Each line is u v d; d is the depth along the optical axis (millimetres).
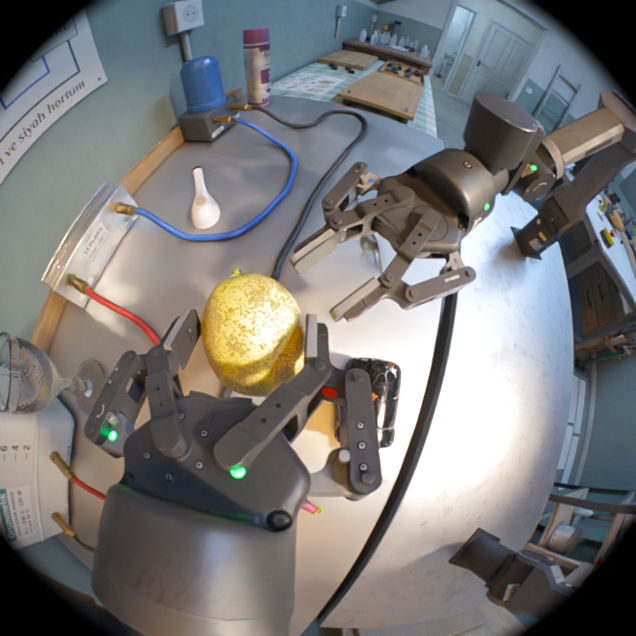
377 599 166
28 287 199
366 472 72
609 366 926
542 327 329
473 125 119
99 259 278
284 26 425
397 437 256
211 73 268
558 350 317
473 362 298
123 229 309
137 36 122
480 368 296
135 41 130
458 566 183
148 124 321
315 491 74
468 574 171
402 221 159
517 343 313
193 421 86
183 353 132
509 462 248
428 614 136
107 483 194
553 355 312
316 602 161
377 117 484
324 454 246
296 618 143
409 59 874
